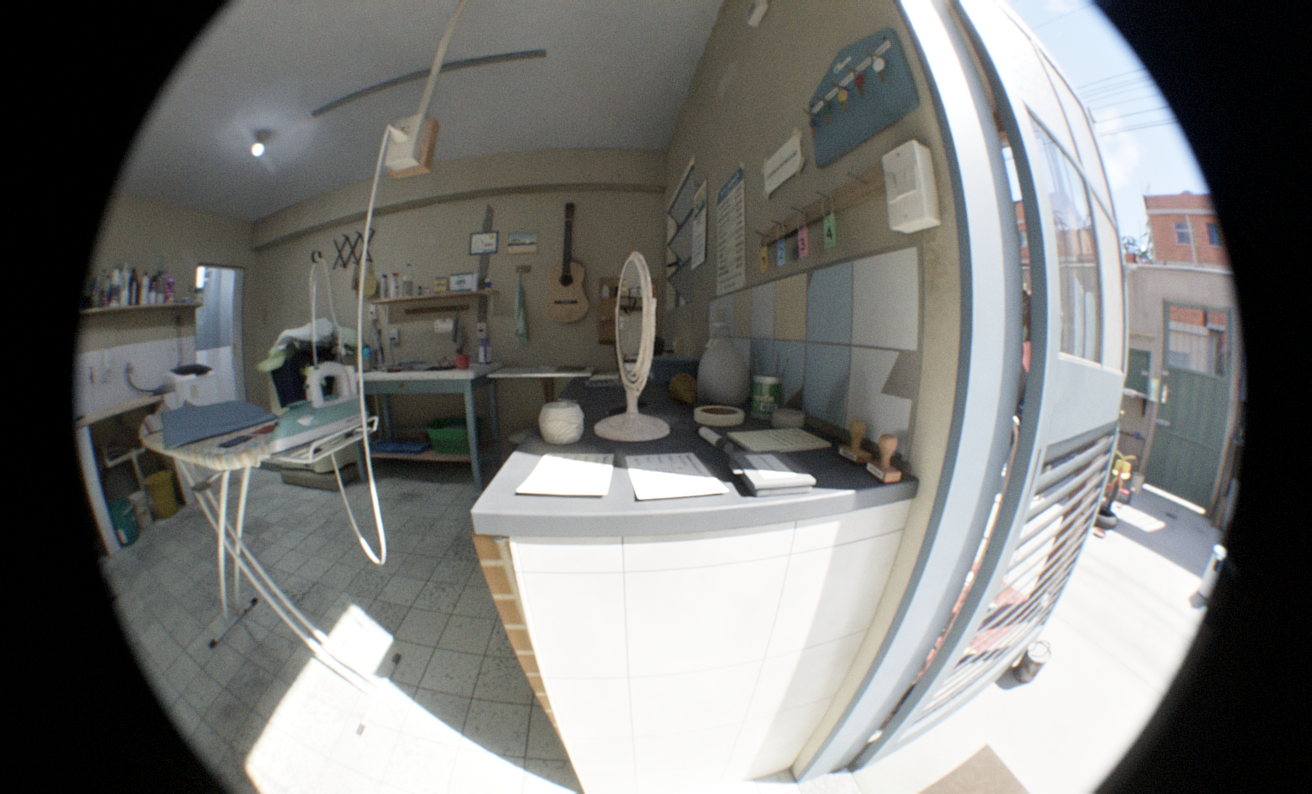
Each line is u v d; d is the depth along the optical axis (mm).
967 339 323
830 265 608
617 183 2434
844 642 452
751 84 837
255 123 705
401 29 719
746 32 781
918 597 379
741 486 414
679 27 1064
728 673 425
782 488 383
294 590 891
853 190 486
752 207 968
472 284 2429
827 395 643
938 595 390
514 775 519
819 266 646
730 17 871
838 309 595
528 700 792
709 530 365
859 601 435
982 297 309
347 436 559
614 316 2758
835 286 597
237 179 1052
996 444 353
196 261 1134
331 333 2017
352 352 2164
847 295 564
